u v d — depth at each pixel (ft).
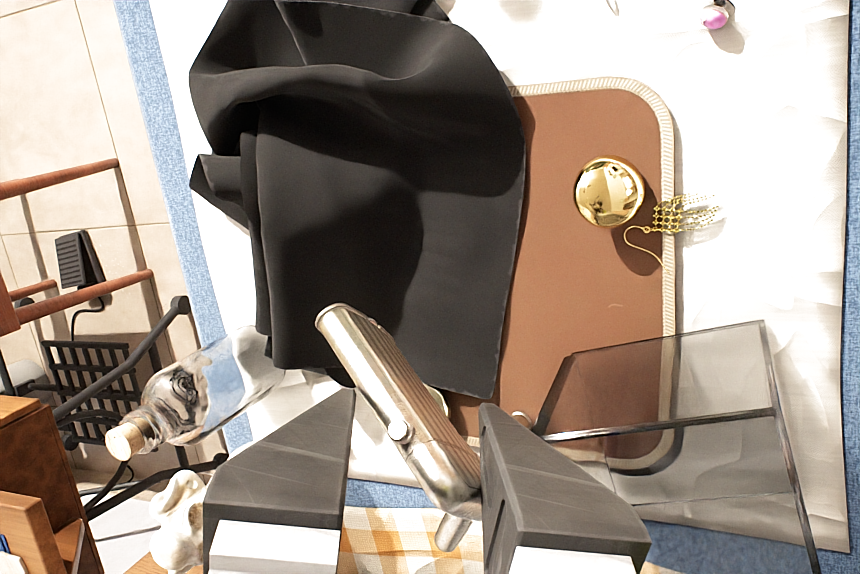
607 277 0.974
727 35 0.833
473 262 1.048
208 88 1.032
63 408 4.409
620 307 0.980
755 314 0.917
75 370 5.644
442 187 1.031
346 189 1.019
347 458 0.510
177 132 1.238
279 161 1.017
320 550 0.430
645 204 0.922
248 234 1.235
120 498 4.770
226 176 1.057
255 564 0.422
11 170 5.766
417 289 1.097
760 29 0.817
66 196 5.583
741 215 0.887
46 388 5.975
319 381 1.272
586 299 0.997
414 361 1.136
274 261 1.050
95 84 5.086
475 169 1.002
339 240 1.049
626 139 0.907
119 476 4.776
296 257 1.052
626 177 0.888
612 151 0.919
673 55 0.865
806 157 0.838
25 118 5.505
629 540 0.454
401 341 1.145
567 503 0.484
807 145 0.833
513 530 0.464
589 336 1.013
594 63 0.907
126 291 5.629
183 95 1.201
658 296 0.953
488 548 0.534
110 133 5.176
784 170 0.852
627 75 0.895
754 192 0.873
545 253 1.002
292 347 1.123
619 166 0.890
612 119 0.907
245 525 0.439
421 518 1.270
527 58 0.941
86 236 5.580
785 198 0.861
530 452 0.555
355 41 0.990
